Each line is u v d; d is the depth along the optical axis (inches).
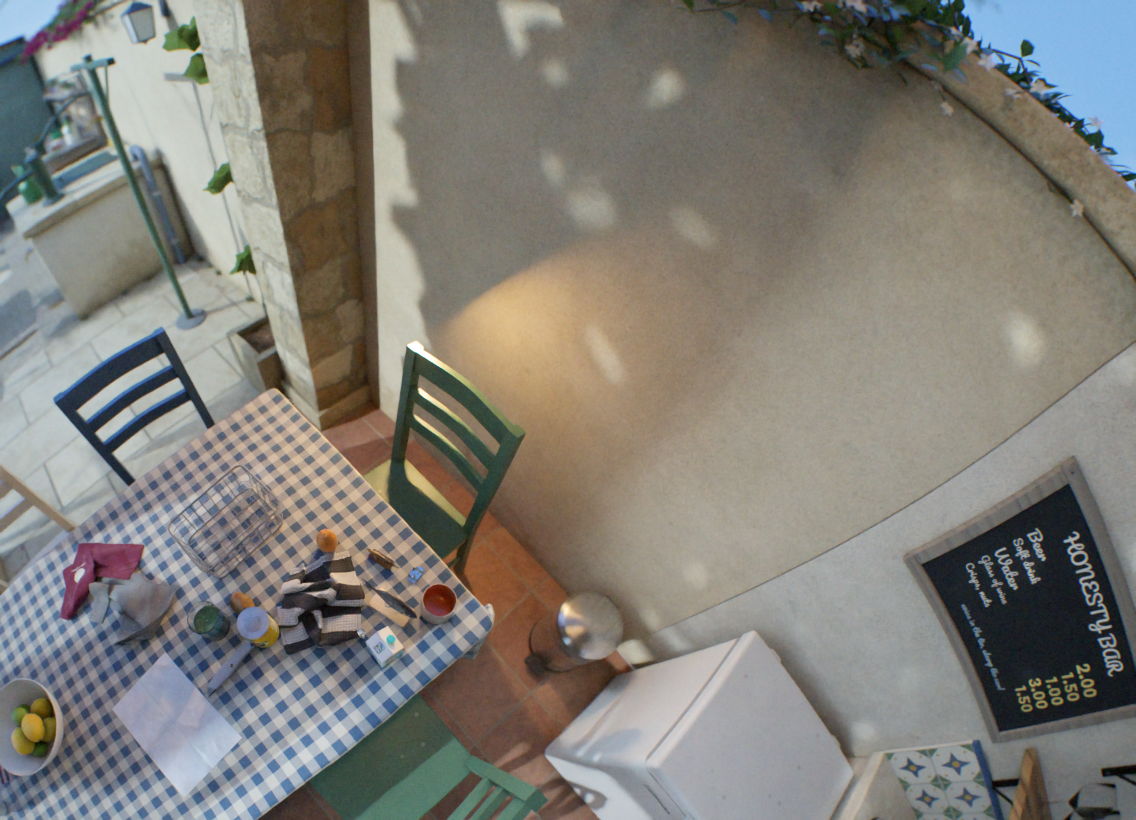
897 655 25.48
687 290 26.71
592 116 21.34
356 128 38.13
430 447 80.93
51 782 37.33
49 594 43.97
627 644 66.79
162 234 98.19
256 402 51.15
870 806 27.97
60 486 83.23
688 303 27.41
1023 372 7.49
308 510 46.53
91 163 82.37
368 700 40.21
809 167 12.84
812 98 9.12
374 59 28.41
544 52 18.98
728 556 39.72
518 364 48.67
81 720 39.52
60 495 82.49
